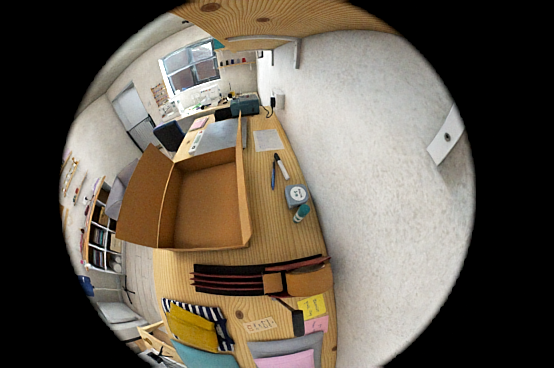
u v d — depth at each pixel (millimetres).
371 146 122
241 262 286
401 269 65
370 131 114
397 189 89
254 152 484
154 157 273
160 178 293
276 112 649
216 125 565
